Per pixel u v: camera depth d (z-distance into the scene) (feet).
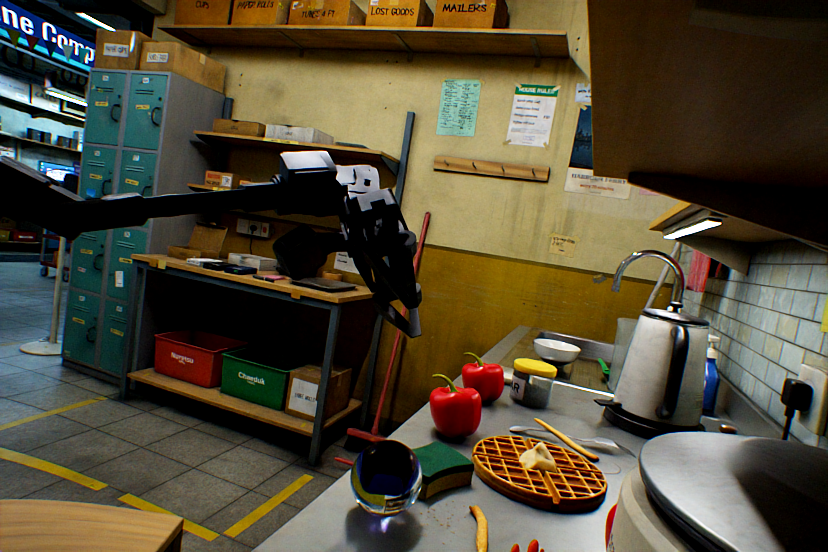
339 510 1.705
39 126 24.863
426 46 8.570
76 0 11.549
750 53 0.761
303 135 8.763
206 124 9.945
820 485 0.828
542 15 8.215
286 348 9.992
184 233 9.924
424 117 8.923
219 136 9.252
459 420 2.408
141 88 9.162
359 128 9.340
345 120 9.429
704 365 2.969
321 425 7.691
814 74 0.813
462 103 8.687
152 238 9.224
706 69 0.842
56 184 1.599
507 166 8.411
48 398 8.510
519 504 1.937
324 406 7.668
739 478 0.842
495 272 8.583
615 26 0.746
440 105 8.816
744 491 0.807
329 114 9.534
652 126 1.238
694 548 0.804
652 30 0.737
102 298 9.619
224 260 9.981
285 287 7.733
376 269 1.572
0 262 20.043
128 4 12.043
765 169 1.474
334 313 7.518
